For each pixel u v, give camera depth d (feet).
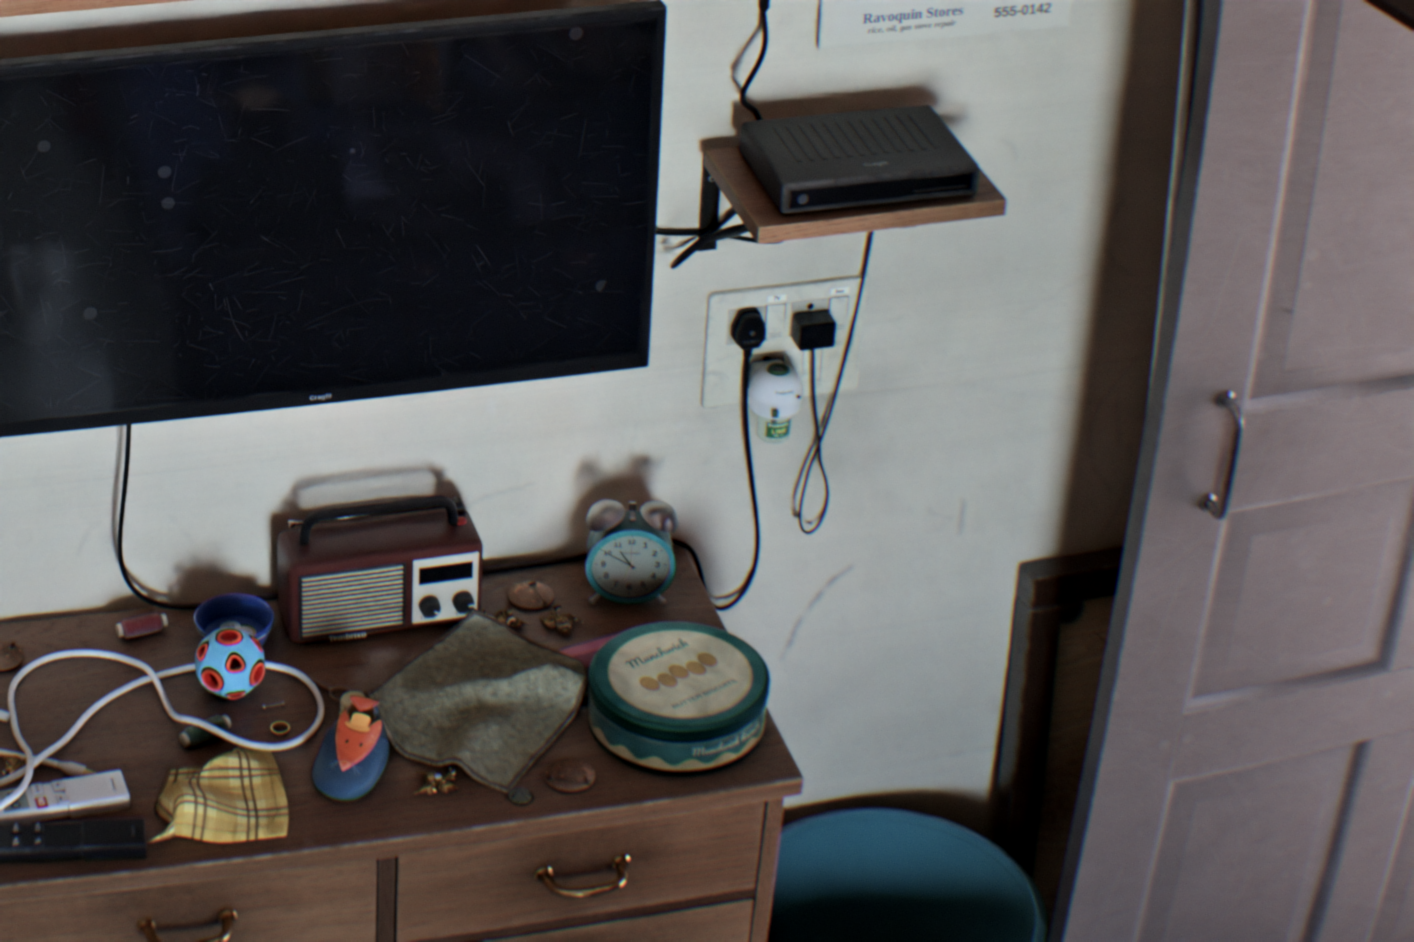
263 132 9.412
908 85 10.026
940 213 9.452
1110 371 10.712
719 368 10.370
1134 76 10.166
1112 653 9.775
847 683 11.152
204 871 9.090
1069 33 10.044
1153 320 10.645
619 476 10.535
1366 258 9.175
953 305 10.456
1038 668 11.034
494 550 10.587
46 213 9.415
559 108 9.544
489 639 10.117
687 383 10.407
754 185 9.633
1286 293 9.186
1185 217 9.012
